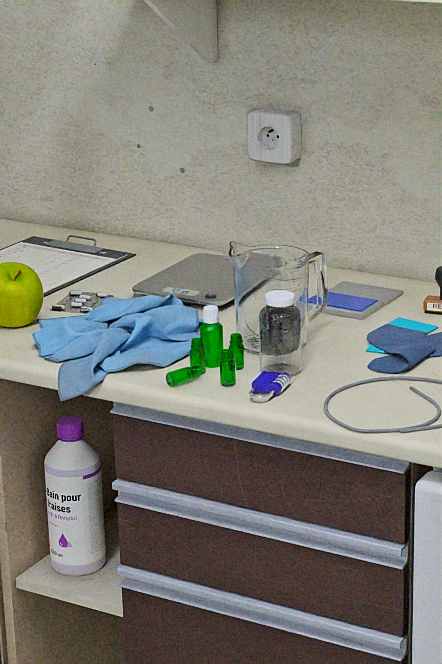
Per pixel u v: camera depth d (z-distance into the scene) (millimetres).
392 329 2487
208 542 2377
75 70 2927
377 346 2414
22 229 3043
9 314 2513
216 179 2850
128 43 2854
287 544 2307
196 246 2914
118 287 2716
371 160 2691
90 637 2867
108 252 2882
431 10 2559
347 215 2744
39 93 2981
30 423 2611
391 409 2209
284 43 2704
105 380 2336
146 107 2876
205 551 2385
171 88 2839
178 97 2837
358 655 2306
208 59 2746
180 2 2641
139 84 2869
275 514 2309
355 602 2280
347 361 2378
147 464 2388
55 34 2924
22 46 2968
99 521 2628
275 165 2783
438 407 2199
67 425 2572
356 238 2749
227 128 2808
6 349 2458
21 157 3047
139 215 2955
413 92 2617
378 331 2477
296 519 2293
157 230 2945
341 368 2353
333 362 2376
